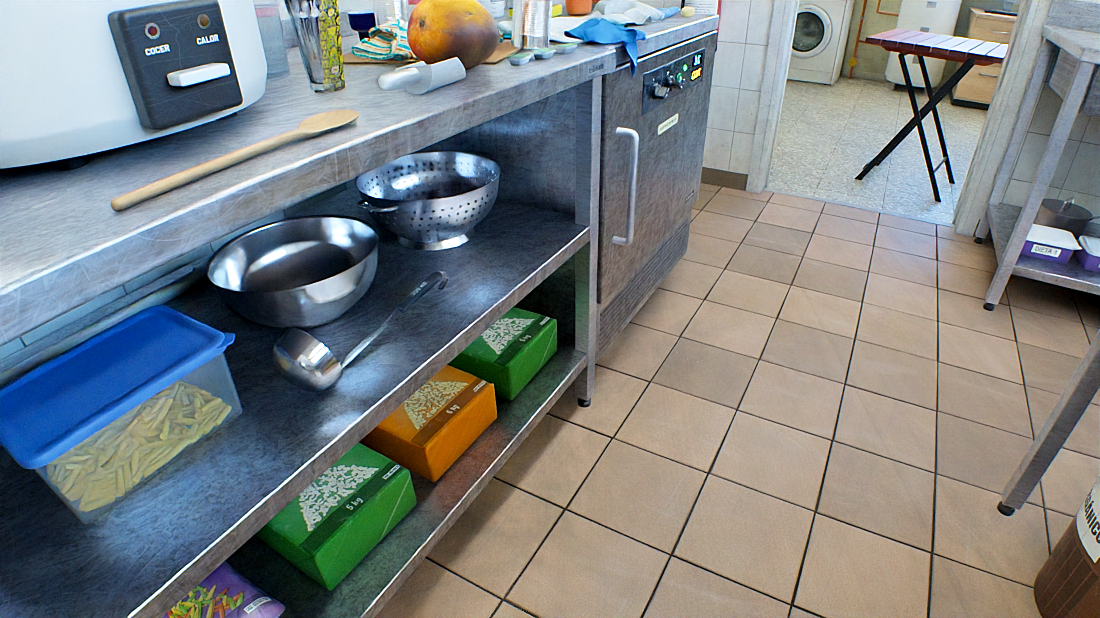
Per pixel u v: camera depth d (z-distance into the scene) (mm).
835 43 4865
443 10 842
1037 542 1183
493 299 1024
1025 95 2075
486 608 1104
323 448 728
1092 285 1753
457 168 1313
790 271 2205
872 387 1634
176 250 467
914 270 2211
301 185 562
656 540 1231
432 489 1111
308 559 888
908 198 2833
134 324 749
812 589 1124
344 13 1324
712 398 1607
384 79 715
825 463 1403
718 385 1653
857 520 1257
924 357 1749
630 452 1444
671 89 1420
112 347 705
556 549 1215
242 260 991
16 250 406
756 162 2787
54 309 392
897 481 1346
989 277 2164
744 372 1700
